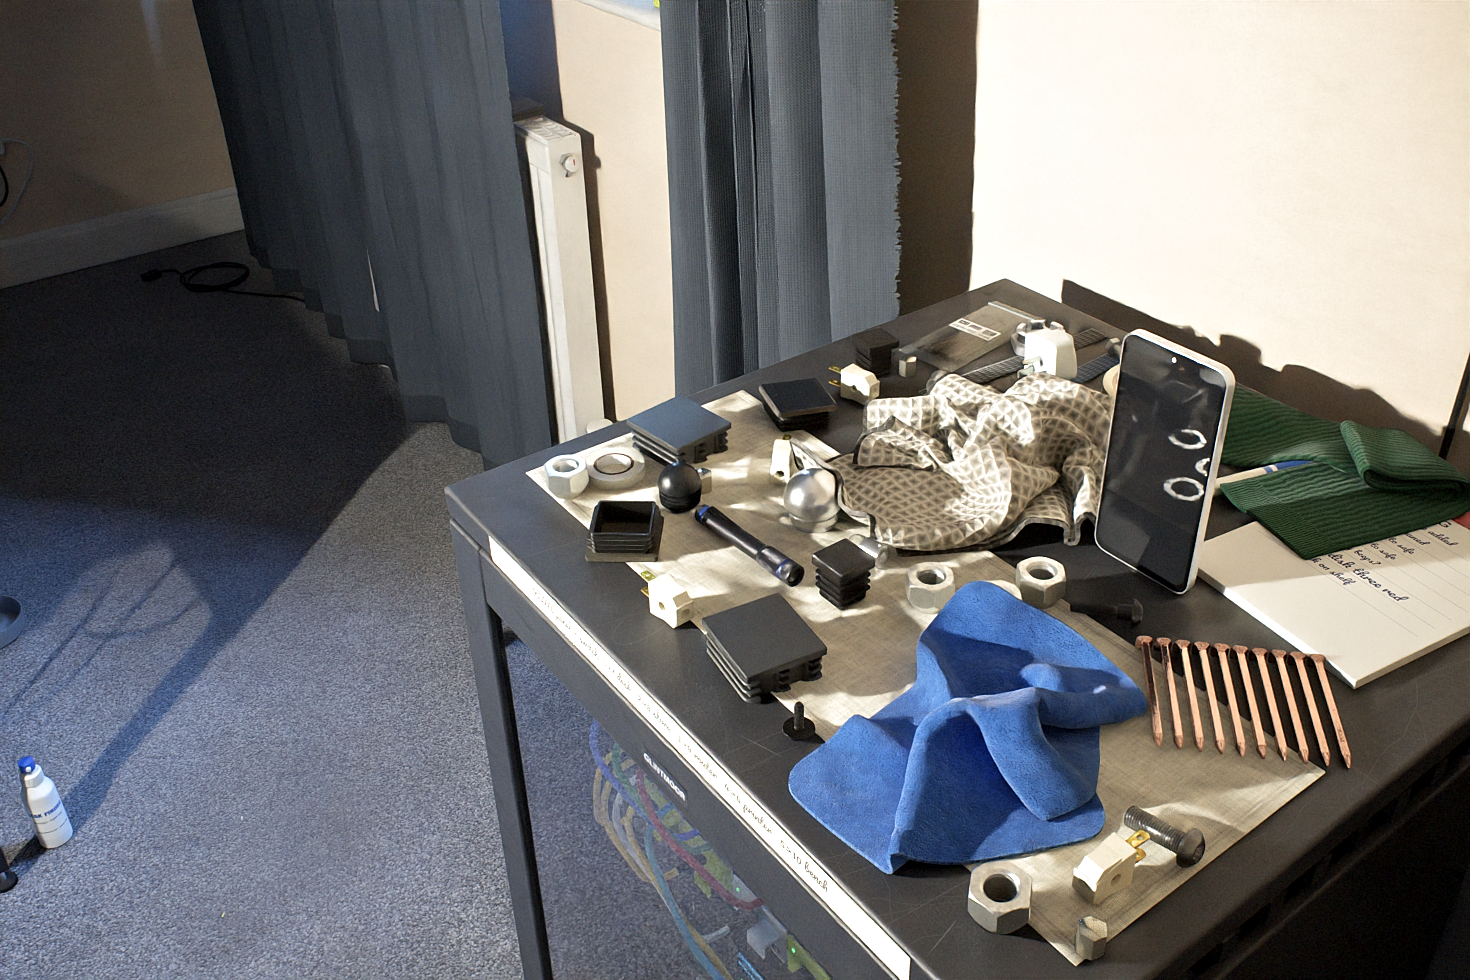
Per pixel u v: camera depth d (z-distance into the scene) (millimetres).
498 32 1900
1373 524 911
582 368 2170
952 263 1452
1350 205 1050
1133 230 1235
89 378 2968
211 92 3504
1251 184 1117
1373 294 1059
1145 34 1153
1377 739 753
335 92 2609
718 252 1566
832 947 704
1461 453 1043
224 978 1644
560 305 2114
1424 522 912
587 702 887
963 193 1402
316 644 2180
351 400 2865
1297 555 889
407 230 2500
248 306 3271
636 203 1975
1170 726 762
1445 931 749
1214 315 1192
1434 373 1039
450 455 2670
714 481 986
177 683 2105
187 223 3594
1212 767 734
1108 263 1272
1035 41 1255
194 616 2247
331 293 2995
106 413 2834
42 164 3332
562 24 1978
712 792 767
